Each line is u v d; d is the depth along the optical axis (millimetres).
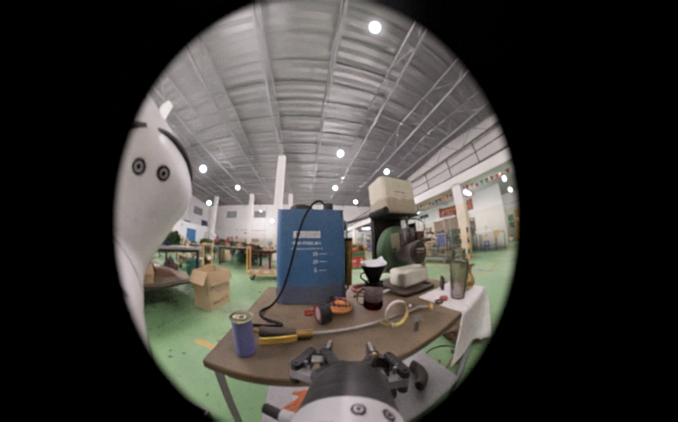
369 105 6171
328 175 14057
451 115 4510
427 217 7645
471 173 2458
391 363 91
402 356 177
